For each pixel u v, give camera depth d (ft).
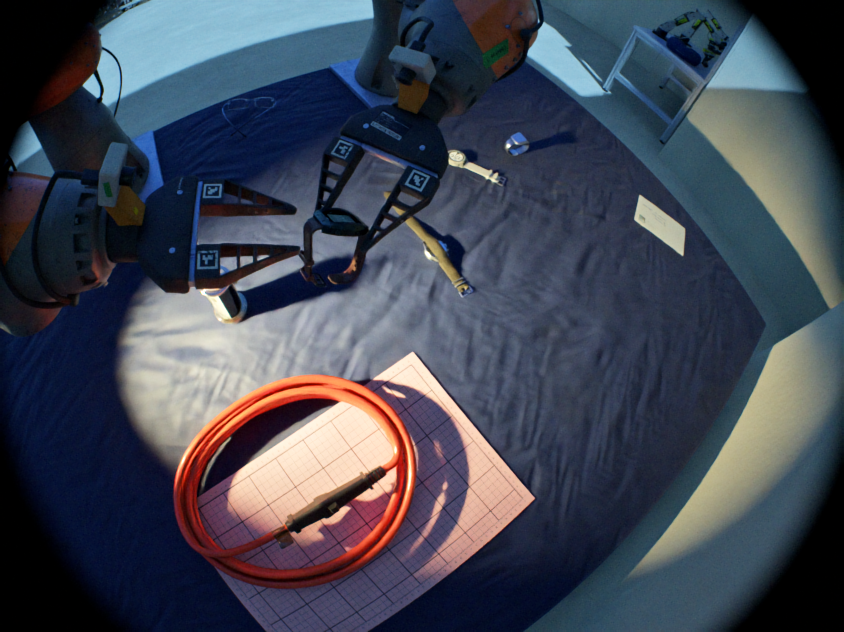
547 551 1.677
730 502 1.572
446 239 2.391
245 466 1.636
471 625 1.458
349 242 2.270
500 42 1.142
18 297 0.616
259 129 2.599
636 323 2.374
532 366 2.116
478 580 1.574
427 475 1.772
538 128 3.120
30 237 0.603
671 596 1.267
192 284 0.930
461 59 1.115
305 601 1.398
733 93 5.261
